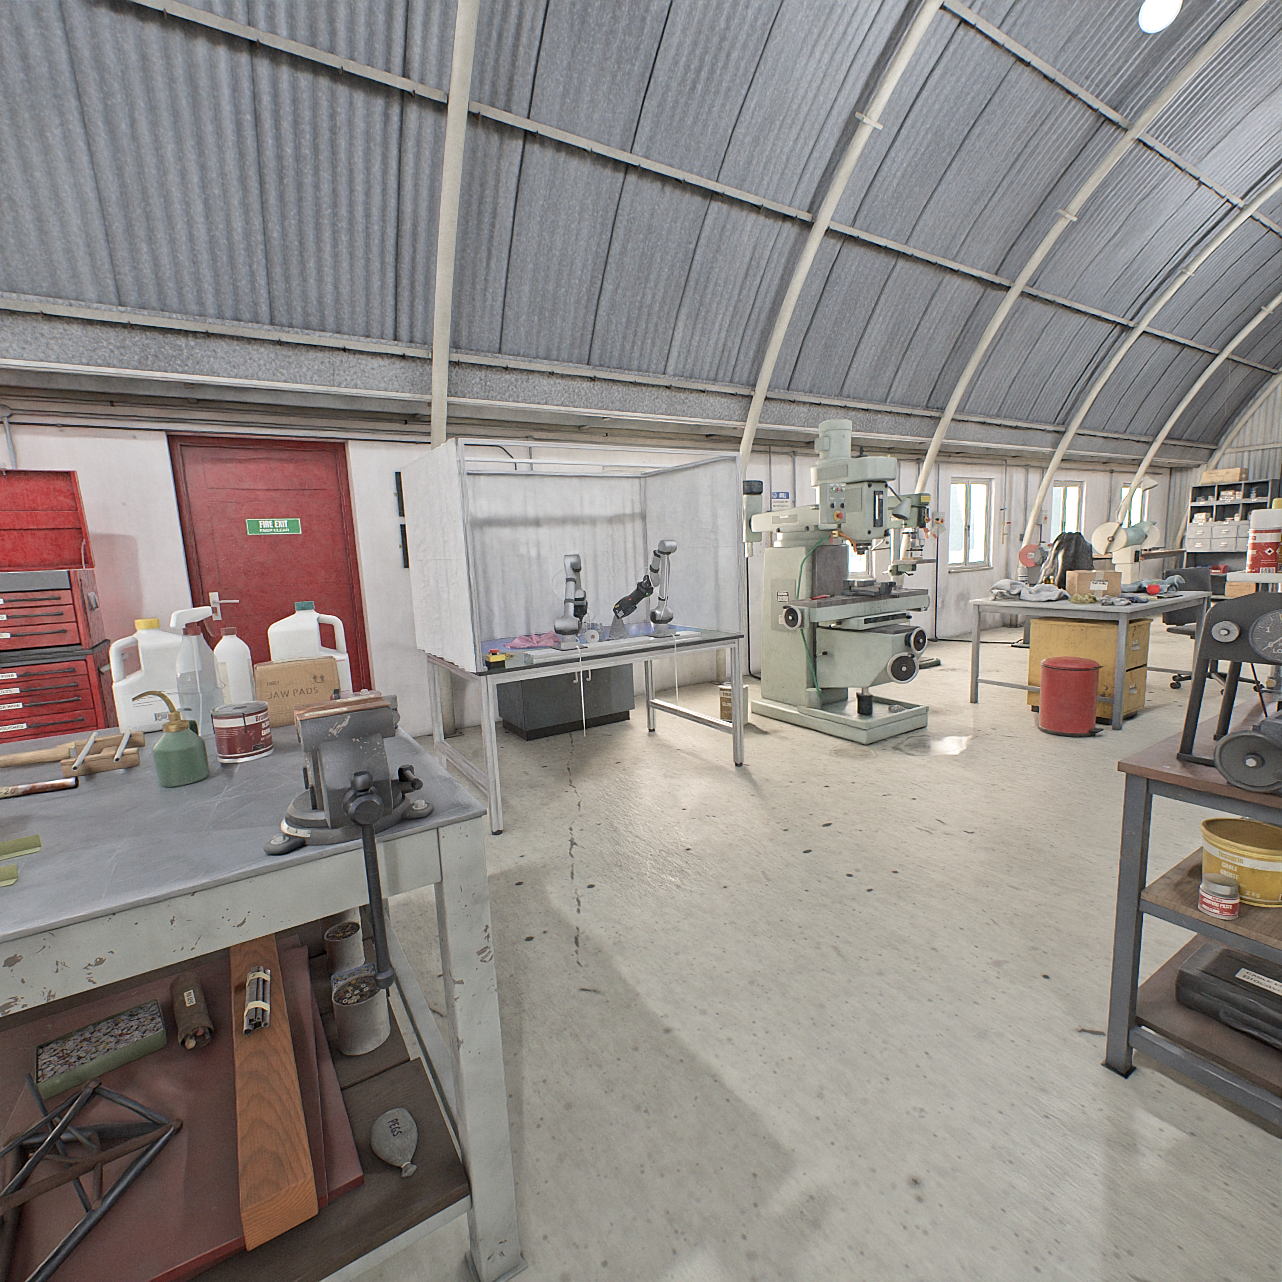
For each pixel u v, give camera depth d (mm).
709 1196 1245
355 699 930
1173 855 2447
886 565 7069
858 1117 1400
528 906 2290
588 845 2741
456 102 2989
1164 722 4090
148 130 2709
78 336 2966
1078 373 7205
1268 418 9692
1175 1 2675
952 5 3627
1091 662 3849
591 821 2981
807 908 2202
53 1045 1317
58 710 2776
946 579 7693
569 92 3291
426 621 3329
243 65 2718
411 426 4286
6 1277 911
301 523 4165
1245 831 1386
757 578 6074
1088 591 4472
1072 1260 1109
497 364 3922
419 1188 1063
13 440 3271
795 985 1824
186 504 3812
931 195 4698
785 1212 1209
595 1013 1748
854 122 4027
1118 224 5750
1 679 2668
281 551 4121
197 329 3124
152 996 1514
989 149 4586
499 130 3282
